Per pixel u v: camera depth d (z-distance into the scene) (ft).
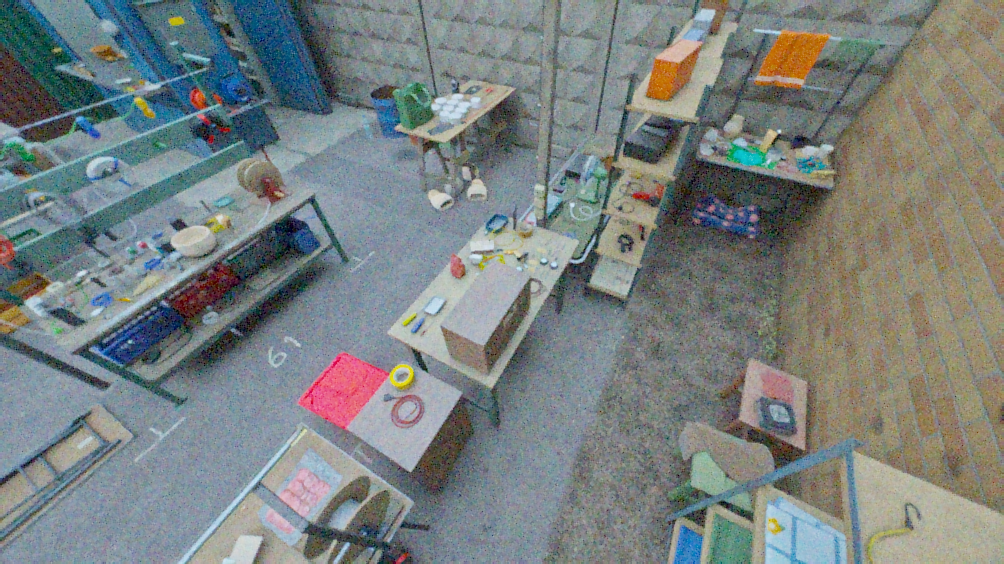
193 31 11.851
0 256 5.901
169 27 11.325
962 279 4.339
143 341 7.749
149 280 6.794
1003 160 4.434
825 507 5.058
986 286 4.009
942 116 5.888
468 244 7.502
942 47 6.665
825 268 7.689
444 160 13.320
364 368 7.388
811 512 3.683
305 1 15.321
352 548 3.770
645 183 7.981
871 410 4.924
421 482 6.061
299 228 9.590
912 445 4.132
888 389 4.779
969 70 5.690
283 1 14.246
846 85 8.985
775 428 5.771
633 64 10.904
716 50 7.427
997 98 4.913
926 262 4.996
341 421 6.665
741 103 10.319
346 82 17.464
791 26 8.754
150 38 11.382
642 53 10.638
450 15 12.692
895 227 5.945
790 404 5.966
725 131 10.263
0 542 6.191
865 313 5.836
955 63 6.104
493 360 5.425
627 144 6.496
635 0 9.866
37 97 15.101
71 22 14.091
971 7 6.286
